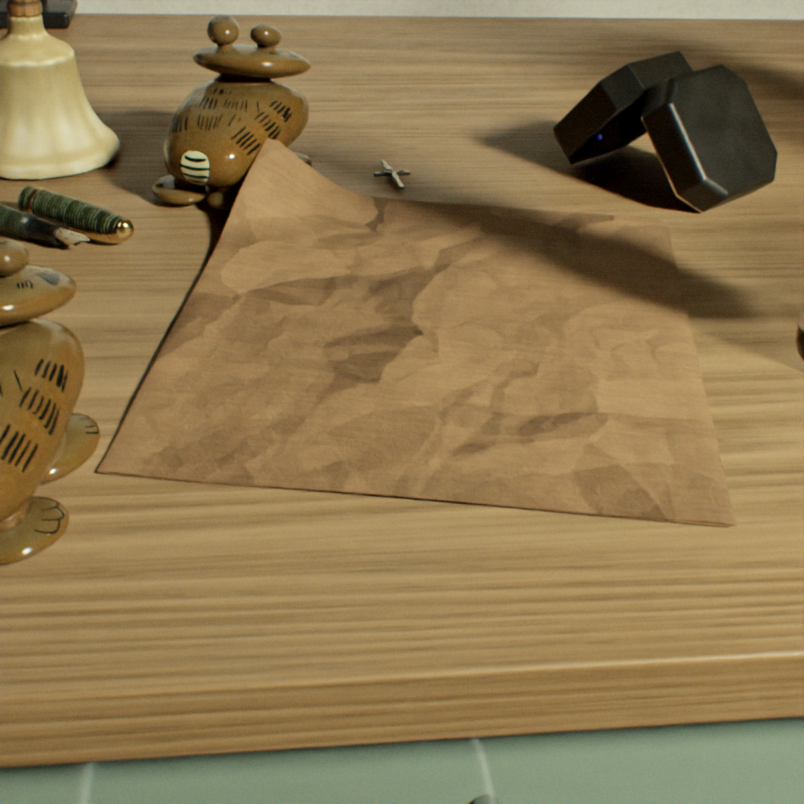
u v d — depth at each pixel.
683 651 0.338
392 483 0.398
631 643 0.340
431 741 0.381
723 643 0.342
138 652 0.330
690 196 0.602
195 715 0.324
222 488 0.396
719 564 0.372
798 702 0.349
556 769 0.394
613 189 0.638
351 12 0.959
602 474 0.407
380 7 0.960
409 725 0.335
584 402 0.446
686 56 0.865
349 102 0.746
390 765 0.384
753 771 0.406
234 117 0.584
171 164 0.579
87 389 0.446
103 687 0.318
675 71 0.631
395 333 0.486
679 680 0.339
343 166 0.652
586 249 0.565
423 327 0.492
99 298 0.509
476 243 0.566
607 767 0.397
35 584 0.352
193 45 0.841
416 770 0.387
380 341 0.480
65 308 0.500
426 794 0.393
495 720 0.338
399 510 0.389
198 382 0.448
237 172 0.578
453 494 0.394
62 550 0.366
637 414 0.440
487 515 0.389
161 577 0.357
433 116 0.729
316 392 0.445
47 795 0.373
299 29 0.888
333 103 0.743
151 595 0.350
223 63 0.598
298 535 0.376
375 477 0.401
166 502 0.388
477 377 0.459
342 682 0.325
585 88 0.789
